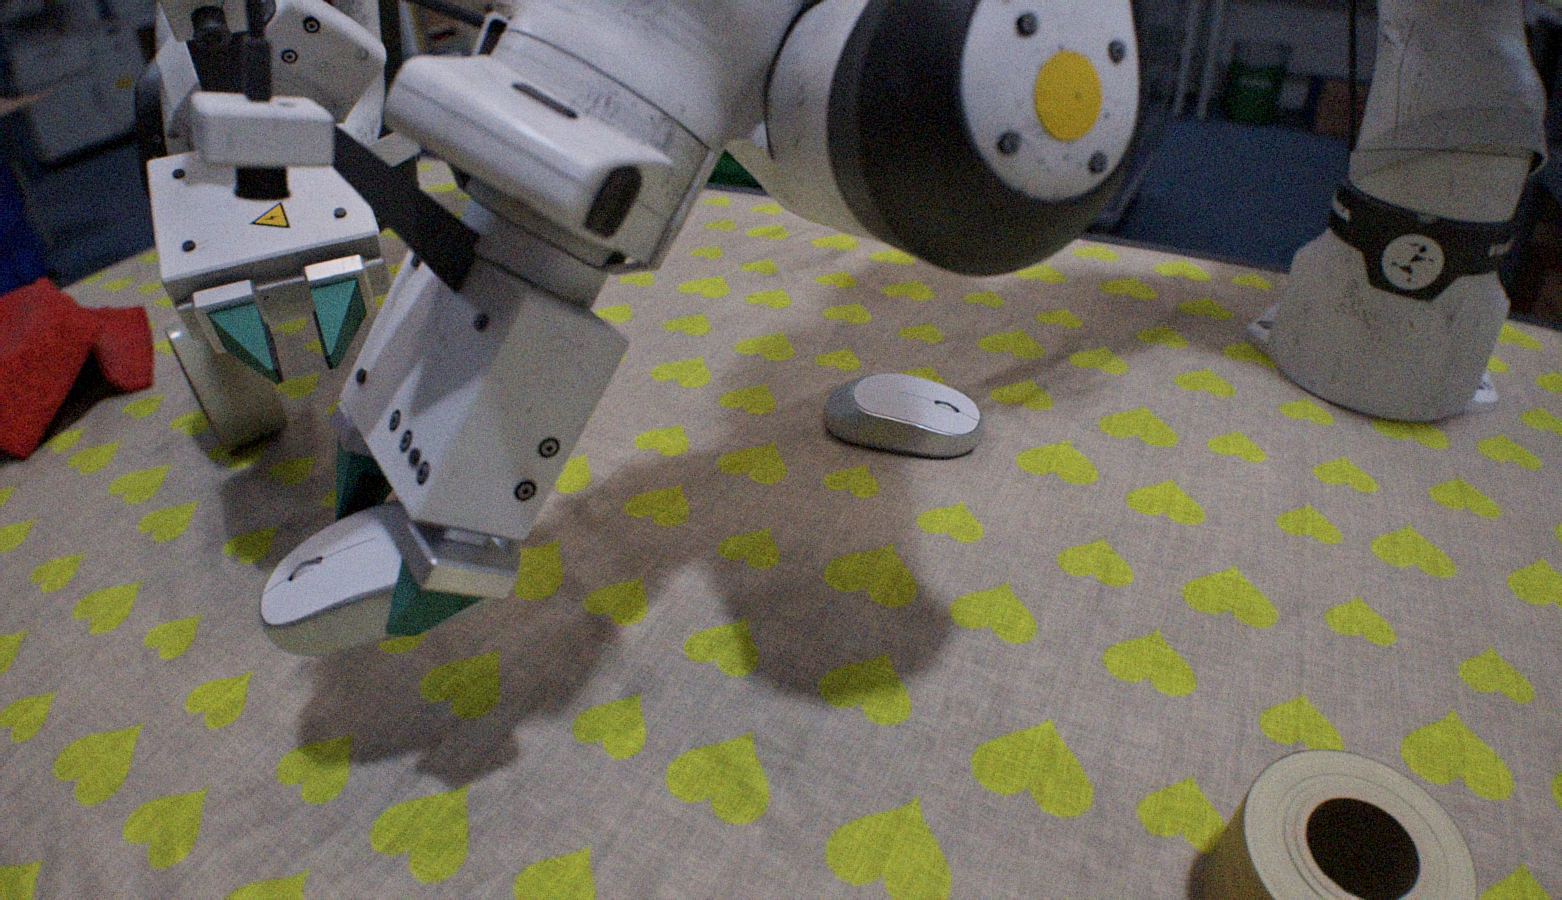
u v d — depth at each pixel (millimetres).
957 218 231
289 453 567
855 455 533
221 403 522
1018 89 209
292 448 572
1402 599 406
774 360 639
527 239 275
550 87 251
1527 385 566
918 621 415
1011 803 332
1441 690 358
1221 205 2877
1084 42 212
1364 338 529
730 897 307
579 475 529
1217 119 3864
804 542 467
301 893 309
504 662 406
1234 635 396
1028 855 314
